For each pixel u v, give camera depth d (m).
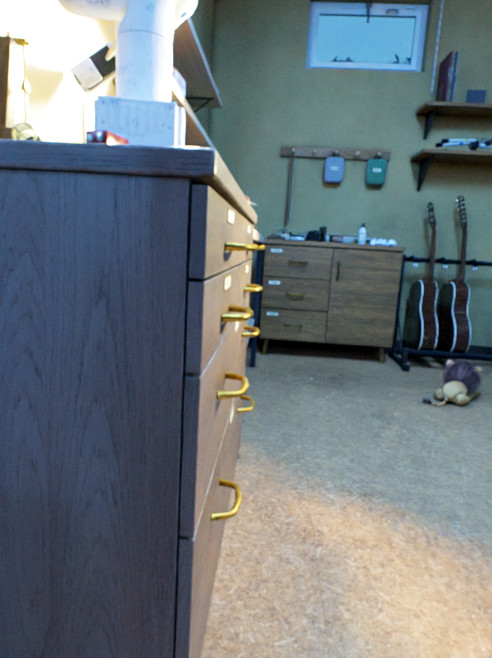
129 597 0.553
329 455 1.642
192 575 0.546
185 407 0.508
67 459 0.527
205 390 0.546
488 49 3.015
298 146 3.187
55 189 0.474
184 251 0.475
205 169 0.450
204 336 0.507
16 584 0.561
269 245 2.925
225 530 1.176
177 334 0.492
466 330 2.871
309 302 2.970
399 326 3.113
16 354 0.509
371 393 2.396
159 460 0.519
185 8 1.002
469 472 1.574
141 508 0.531
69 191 0.473
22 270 0.491
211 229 0.505
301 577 1.024
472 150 2.978
